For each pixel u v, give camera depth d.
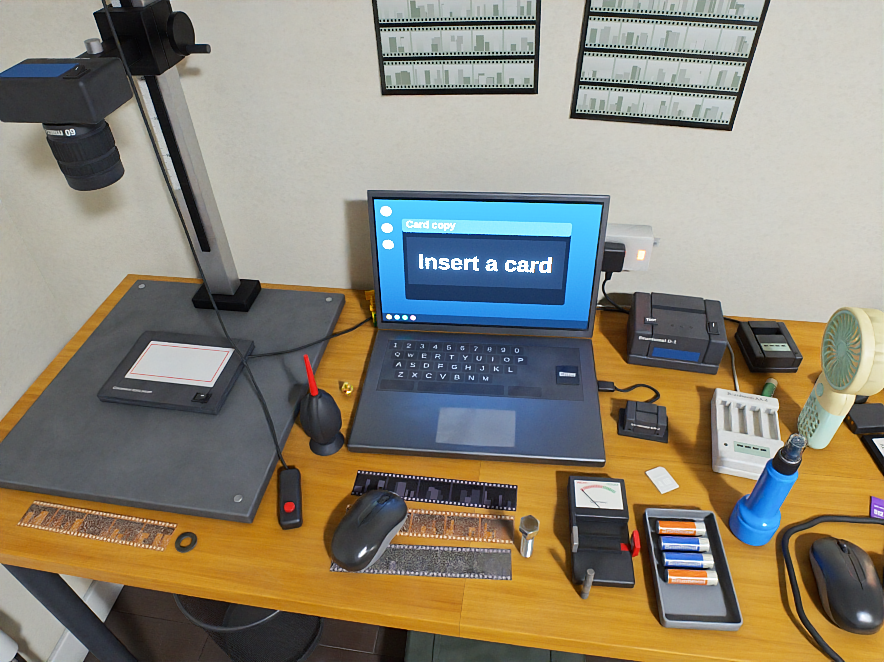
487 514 0.691
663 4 0.686
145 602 1.388
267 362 0.862
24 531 0.691
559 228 0.799
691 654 0.571
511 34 0.732
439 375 0.836
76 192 0.990
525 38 0.733
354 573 0.644
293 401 0.805
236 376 0.835
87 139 0.605
